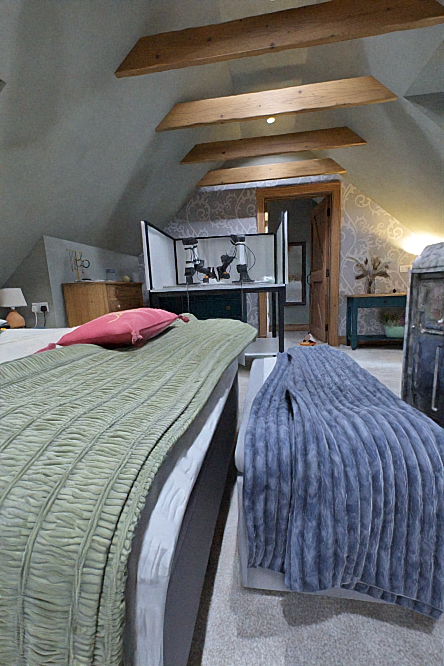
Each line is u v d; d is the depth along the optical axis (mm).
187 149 2879
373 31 1504
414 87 1931
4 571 285
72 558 279
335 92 2096
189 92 2280
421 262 1030
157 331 1128
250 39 1577
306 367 1104
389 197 3220
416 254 3567
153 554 319
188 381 622
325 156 3403
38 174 1882
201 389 597
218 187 3768
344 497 587
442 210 2784
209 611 743
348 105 2118
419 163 2460
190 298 3558
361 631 686
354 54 1996
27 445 370
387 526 601
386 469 593
